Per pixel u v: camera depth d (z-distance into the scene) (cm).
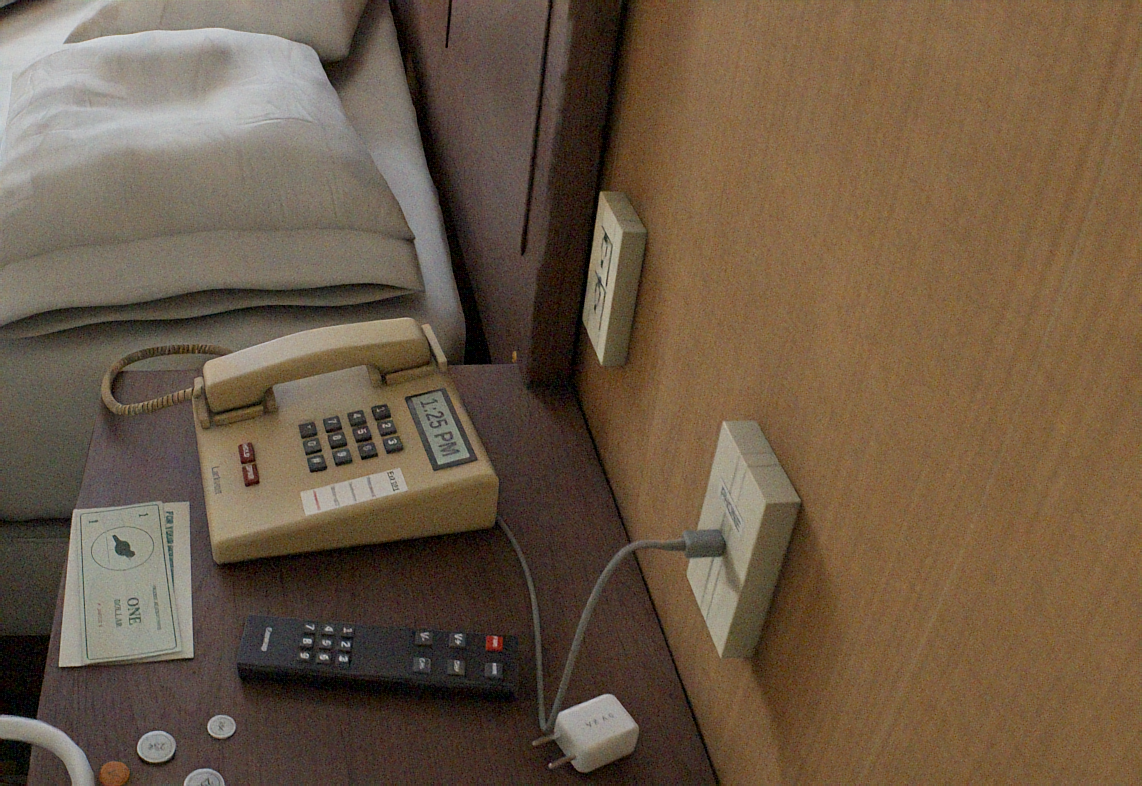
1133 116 31.6
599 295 86.1
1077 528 35.0
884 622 47.9
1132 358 32.3
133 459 86.1
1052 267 36.1
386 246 114.2
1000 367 39.3
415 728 68.1
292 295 111.1
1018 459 38.3
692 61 70.2
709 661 69.3
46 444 108.7
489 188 117.9
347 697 69.4
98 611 71.9
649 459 81.0
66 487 112.1
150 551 77.5
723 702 67.0
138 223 106.8
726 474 60.9
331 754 65.5
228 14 163.9
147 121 118.2
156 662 69.4
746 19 61.4
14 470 109.5
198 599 74.7
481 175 122.9
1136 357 32.1
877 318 48.3
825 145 52.6
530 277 97.8
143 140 113.0
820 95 52.9
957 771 41.7
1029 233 37.3
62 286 101.8
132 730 64.6
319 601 76.1
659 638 77.1
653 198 78.9
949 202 42.3
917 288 44.9
